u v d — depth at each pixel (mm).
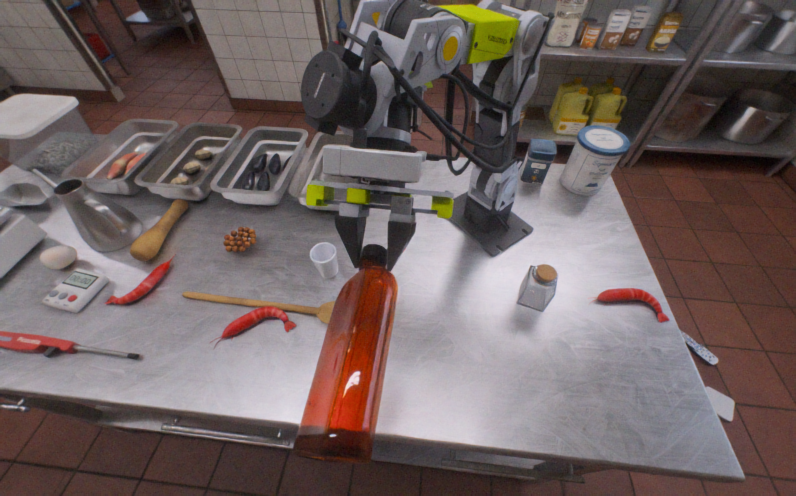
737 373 1403
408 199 349
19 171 858
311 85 292
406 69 289
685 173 2247
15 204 743
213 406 502
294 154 797
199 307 608
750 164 2309
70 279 621
